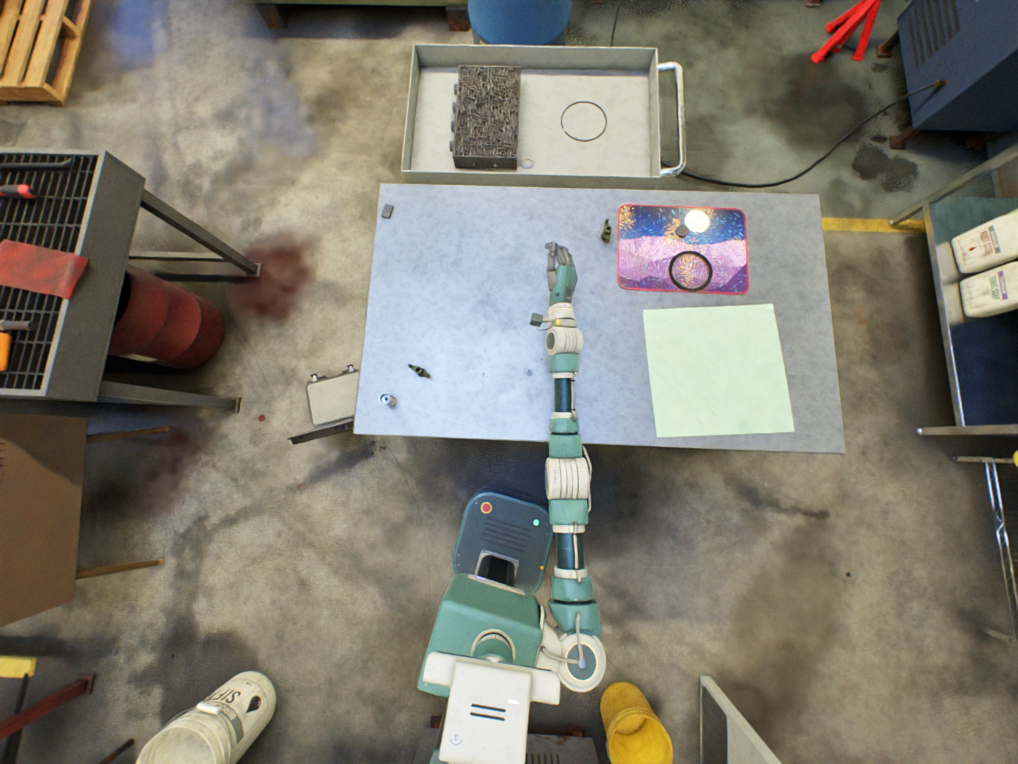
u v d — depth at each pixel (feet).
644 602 5.663
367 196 6.869
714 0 7.457
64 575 4.561
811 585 5.663
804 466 5.951
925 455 5.947
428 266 3.455
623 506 5.892
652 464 5.995
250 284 6.615
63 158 4.159
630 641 5.578
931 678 5.431
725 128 6.977
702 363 3.259
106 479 6.095
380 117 7.141
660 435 3.164
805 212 3.480
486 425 3.205
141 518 5.990
